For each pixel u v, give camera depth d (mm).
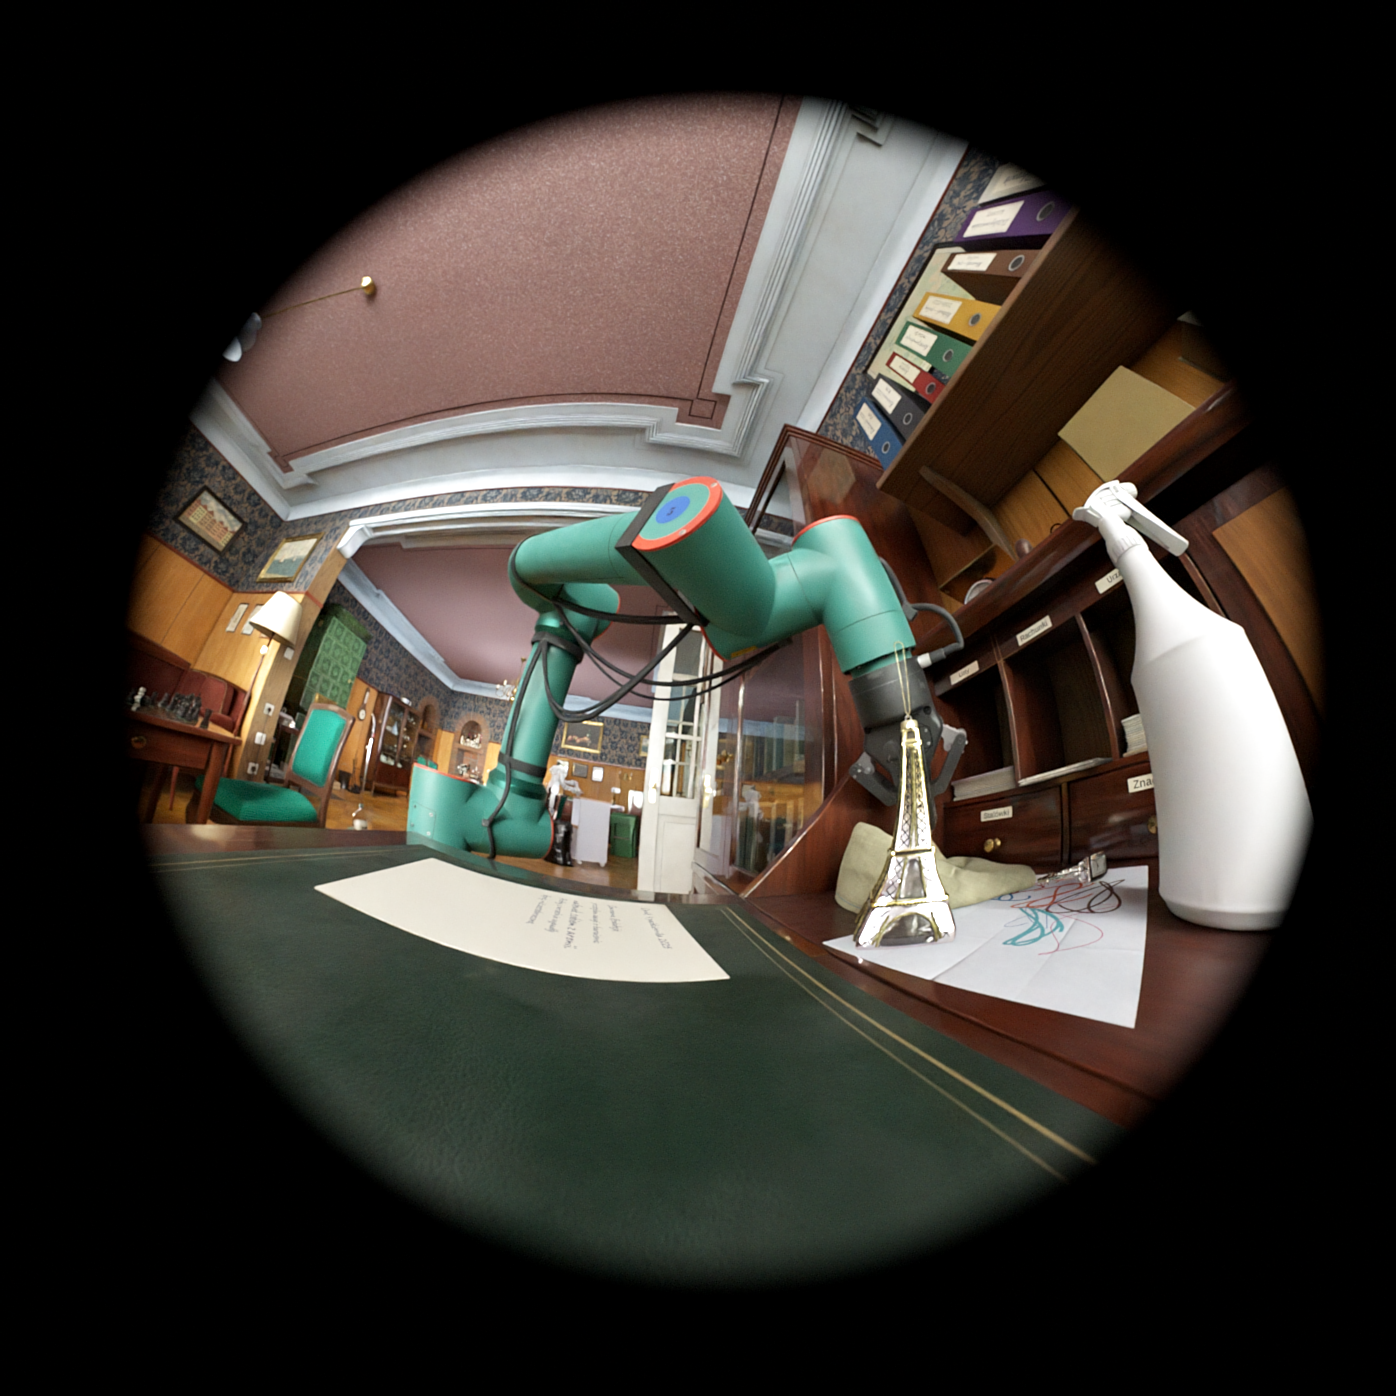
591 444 1815
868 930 142
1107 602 217
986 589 300
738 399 1515
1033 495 376
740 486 2225
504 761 460
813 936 174
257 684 796
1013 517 443
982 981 69
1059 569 202
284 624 844
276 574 1034
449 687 6582
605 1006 77
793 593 299
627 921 186
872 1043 54
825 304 817
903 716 266
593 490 2044
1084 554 178
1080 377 150
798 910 246
